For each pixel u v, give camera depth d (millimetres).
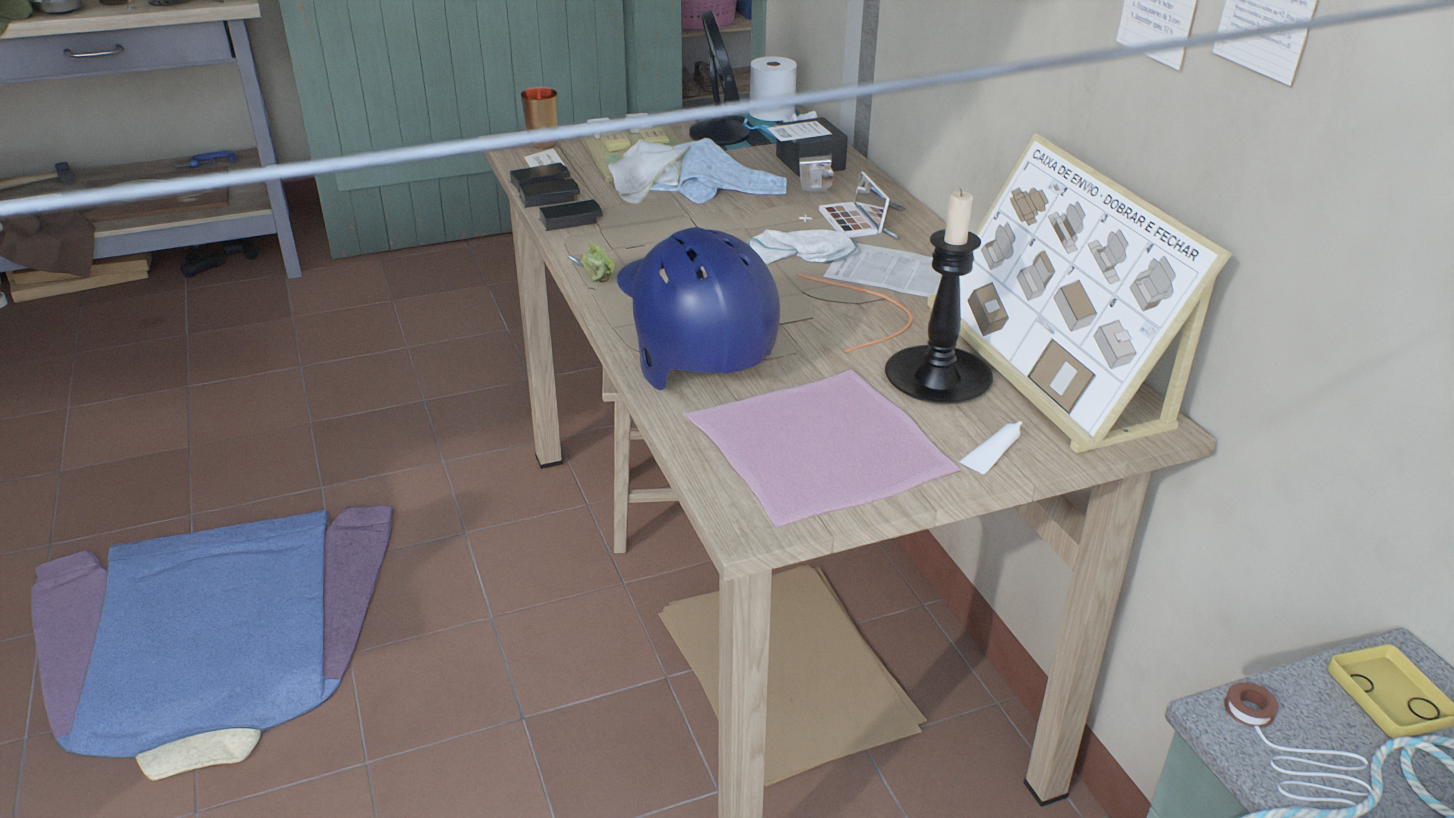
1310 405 1520
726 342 1670
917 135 2320
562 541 2779
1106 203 1710
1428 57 1274
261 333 3556
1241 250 1578
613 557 2733
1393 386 1397
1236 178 1561
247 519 2840
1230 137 1557
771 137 2603
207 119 4051
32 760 2257
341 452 3064
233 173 358
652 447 1680
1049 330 1748
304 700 2363
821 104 2703
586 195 2356
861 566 2713
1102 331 1666
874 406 1737
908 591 2645
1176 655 1882
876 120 2468
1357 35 1350
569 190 2316
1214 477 1715
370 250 3961
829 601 2594
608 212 2284
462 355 3460
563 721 2335
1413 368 1367
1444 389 1335
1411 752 1280
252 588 2627
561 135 387
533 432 3143
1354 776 1263
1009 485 1590
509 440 3112
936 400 1738
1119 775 2103
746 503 1554
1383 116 1339
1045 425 1706
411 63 3686
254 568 2680
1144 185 1731
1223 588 1746
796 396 1758
